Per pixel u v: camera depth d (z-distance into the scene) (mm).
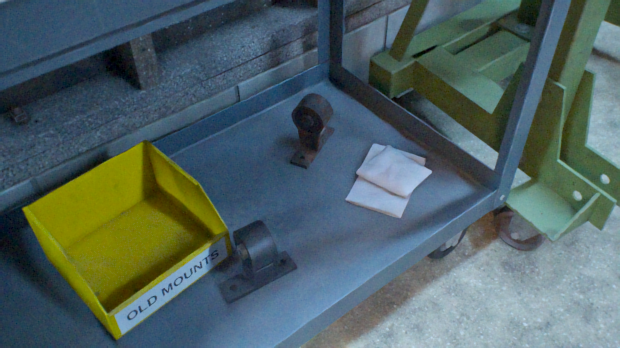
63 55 396
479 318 1042
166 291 892
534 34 847
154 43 1139
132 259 962
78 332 878
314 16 1234
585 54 984
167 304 908
